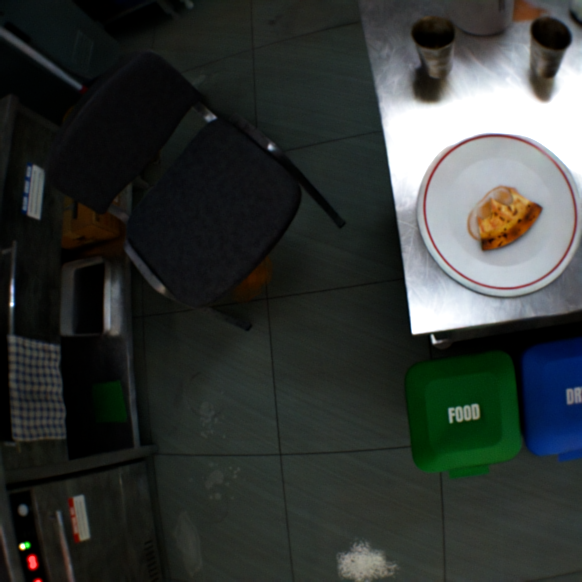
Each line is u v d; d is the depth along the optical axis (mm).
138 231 1402
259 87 1930
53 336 1327
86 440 1718
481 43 778
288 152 1835
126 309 1746
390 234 1667
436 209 749
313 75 1862
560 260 671
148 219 1403
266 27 1981
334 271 1706
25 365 1119
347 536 1537
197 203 1364
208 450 1740
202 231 1344
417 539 1465
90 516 1332
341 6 1885
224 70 2003
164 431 1807
